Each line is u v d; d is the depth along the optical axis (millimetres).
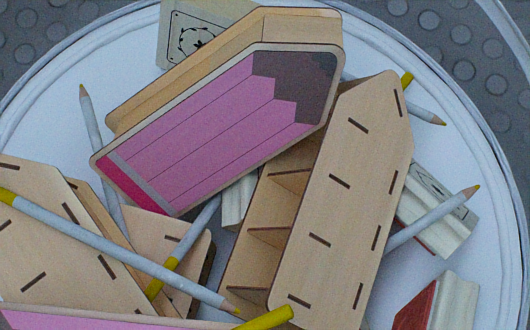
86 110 629
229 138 585
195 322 464
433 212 595
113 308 532
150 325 465
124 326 467
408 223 610
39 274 543
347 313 559
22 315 476
